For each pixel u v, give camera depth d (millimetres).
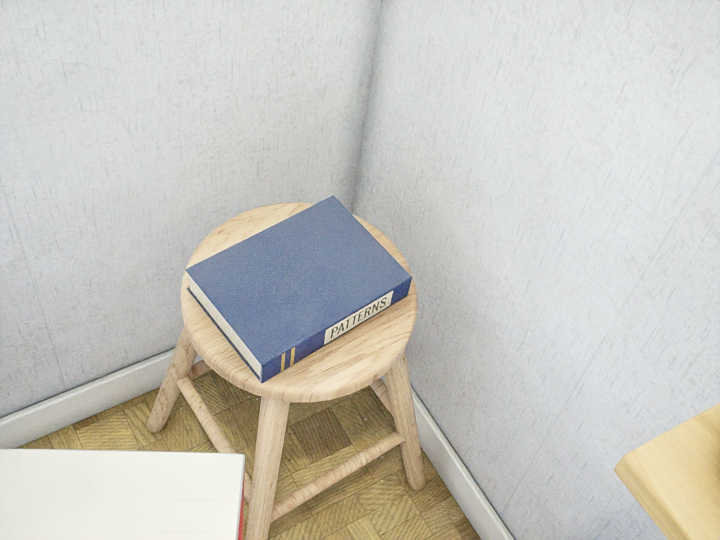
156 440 1397
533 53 865
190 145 1092
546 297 989
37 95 926
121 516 607
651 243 811
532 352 1056
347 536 1335
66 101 949
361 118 1231
